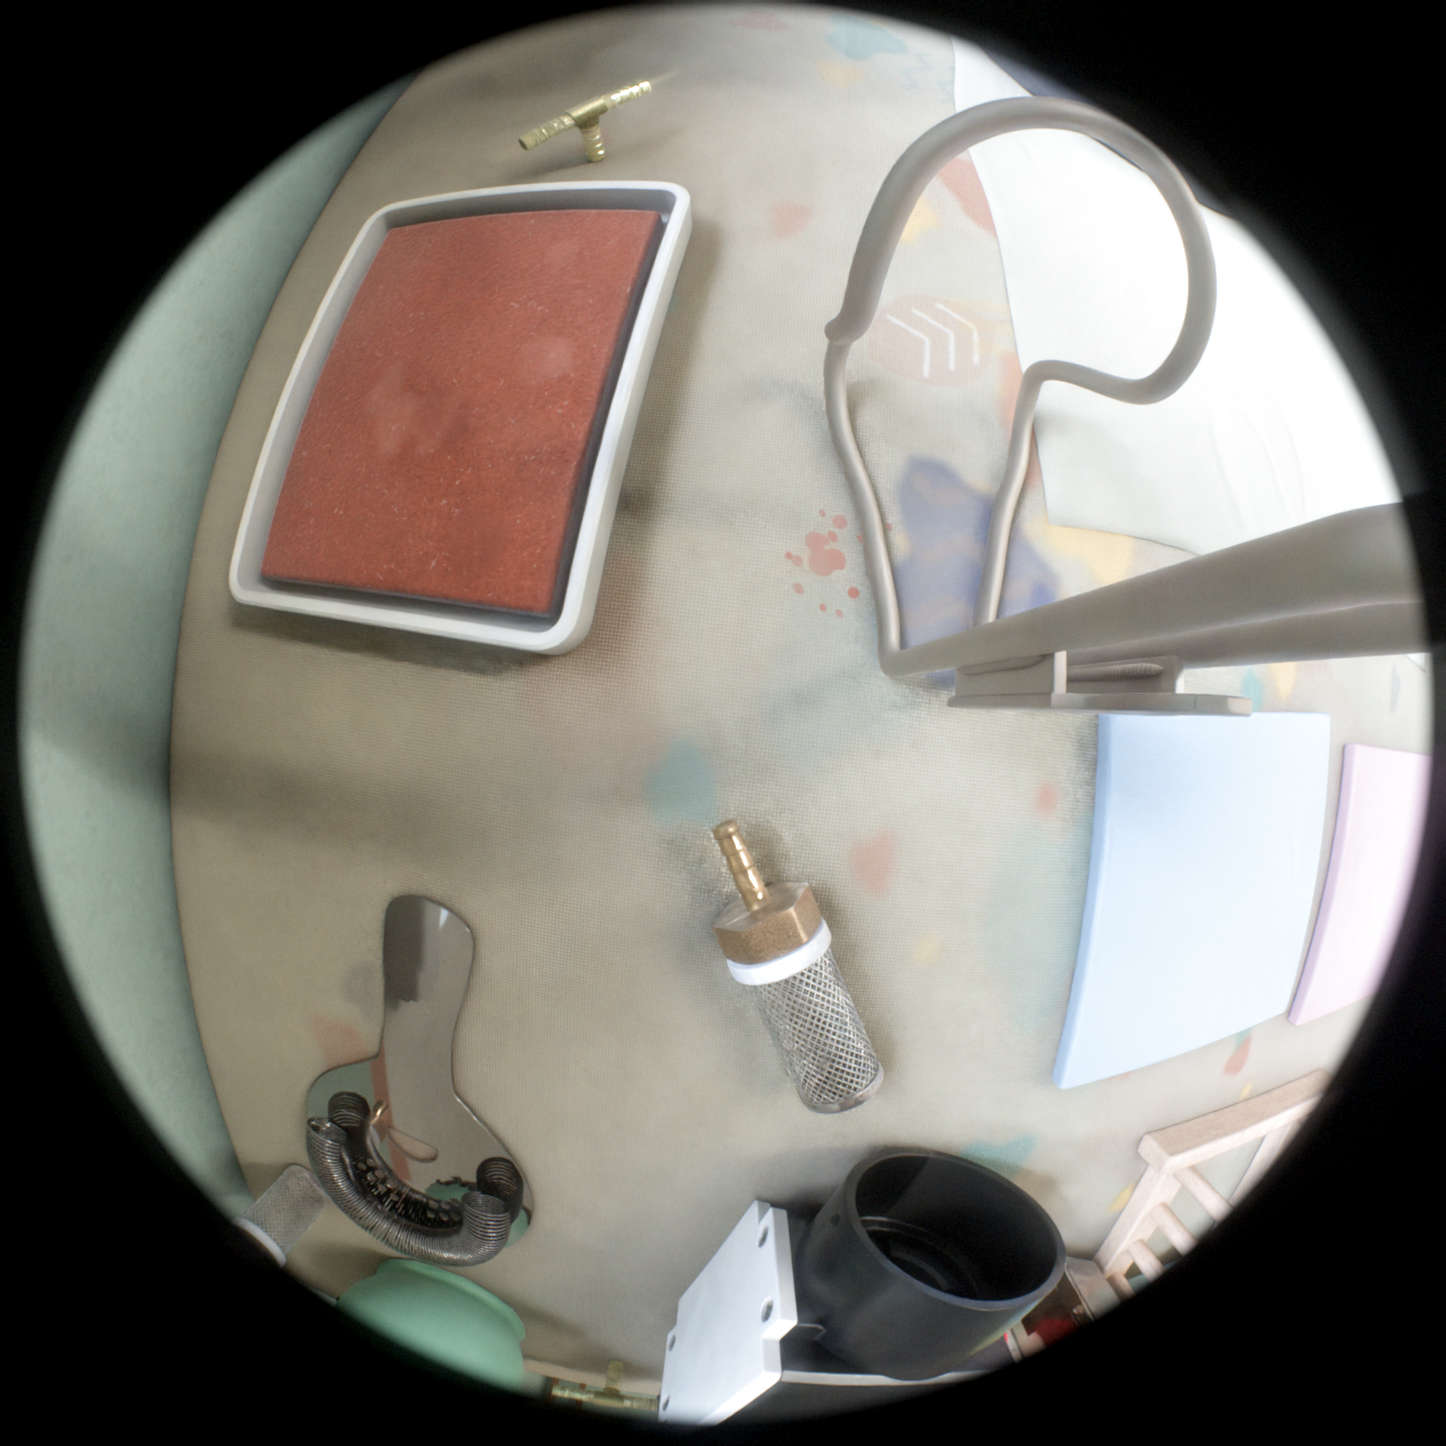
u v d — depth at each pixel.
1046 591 0.160
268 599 0.144
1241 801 0.150
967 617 0.161
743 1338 0.105
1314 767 0.150
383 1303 0.127
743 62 0.160
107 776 0.138
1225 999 0.151
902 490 0.161
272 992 0.165
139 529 0.141
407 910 0.161
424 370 0.149
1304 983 0.155
